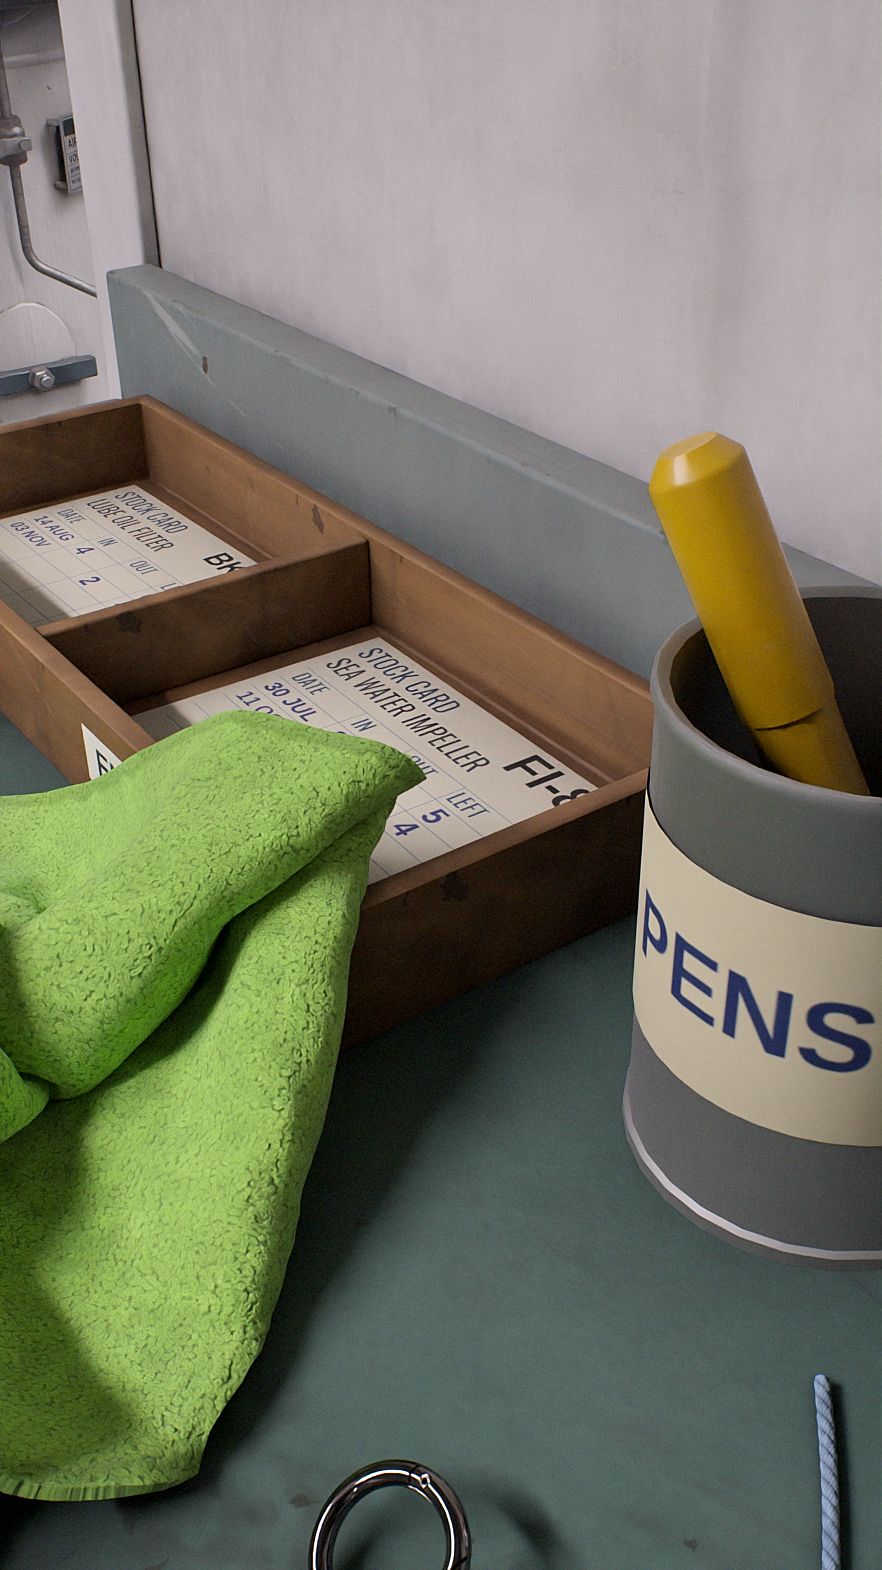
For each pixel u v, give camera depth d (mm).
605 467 402
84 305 1886
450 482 434
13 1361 249
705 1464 239
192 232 568
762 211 343
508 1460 240
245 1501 235
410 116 437
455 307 449
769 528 251
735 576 250
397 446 451
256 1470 239
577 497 389
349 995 312
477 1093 308
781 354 352
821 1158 257
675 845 249
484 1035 322
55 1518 233
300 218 503
